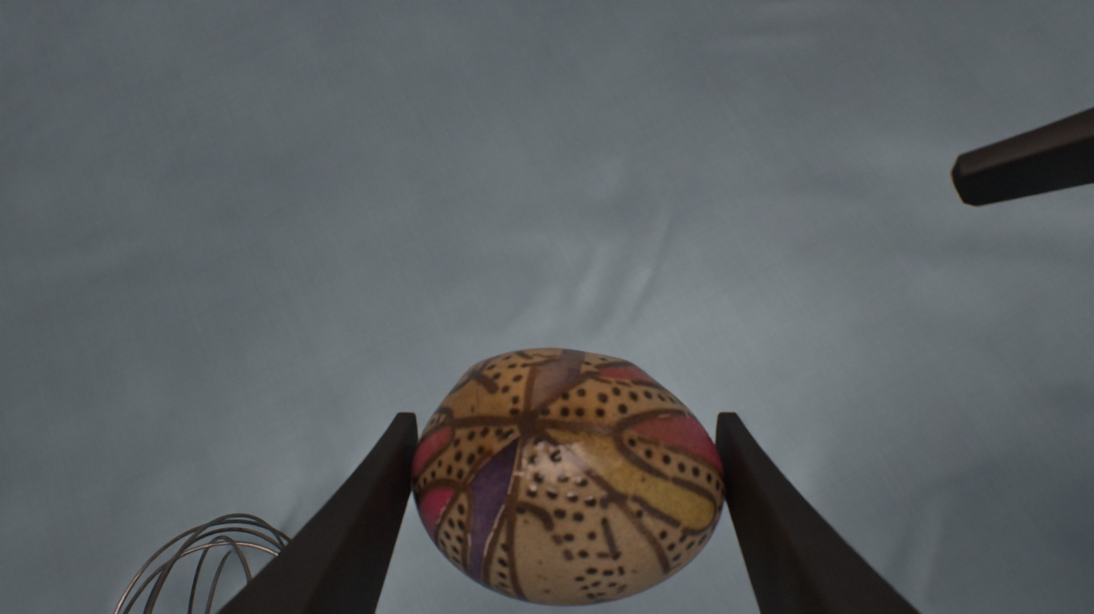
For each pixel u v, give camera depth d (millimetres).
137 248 325
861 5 344
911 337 298
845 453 286
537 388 122
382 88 343
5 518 294
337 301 314
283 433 299
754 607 272
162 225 328
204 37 356
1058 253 305
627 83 337
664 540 119
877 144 323
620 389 124
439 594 278
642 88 336
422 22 352
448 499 120
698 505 121
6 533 292
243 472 295
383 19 354
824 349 298
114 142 341
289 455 296
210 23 358
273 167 333
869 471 284
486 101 338
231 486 294
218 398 304
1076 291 300
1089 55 331
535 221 320
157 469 297
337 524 101
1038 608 267
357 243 321
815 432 289
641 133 330
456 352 305
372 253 319
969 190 106
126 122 344
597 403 120
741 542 121
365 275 316
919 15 341
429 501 124
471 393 125
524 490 115
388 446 126
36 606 284
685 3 348
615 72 339
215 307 316
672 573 125
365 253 319
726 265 310
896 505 280
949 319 299
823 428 289
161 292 319
